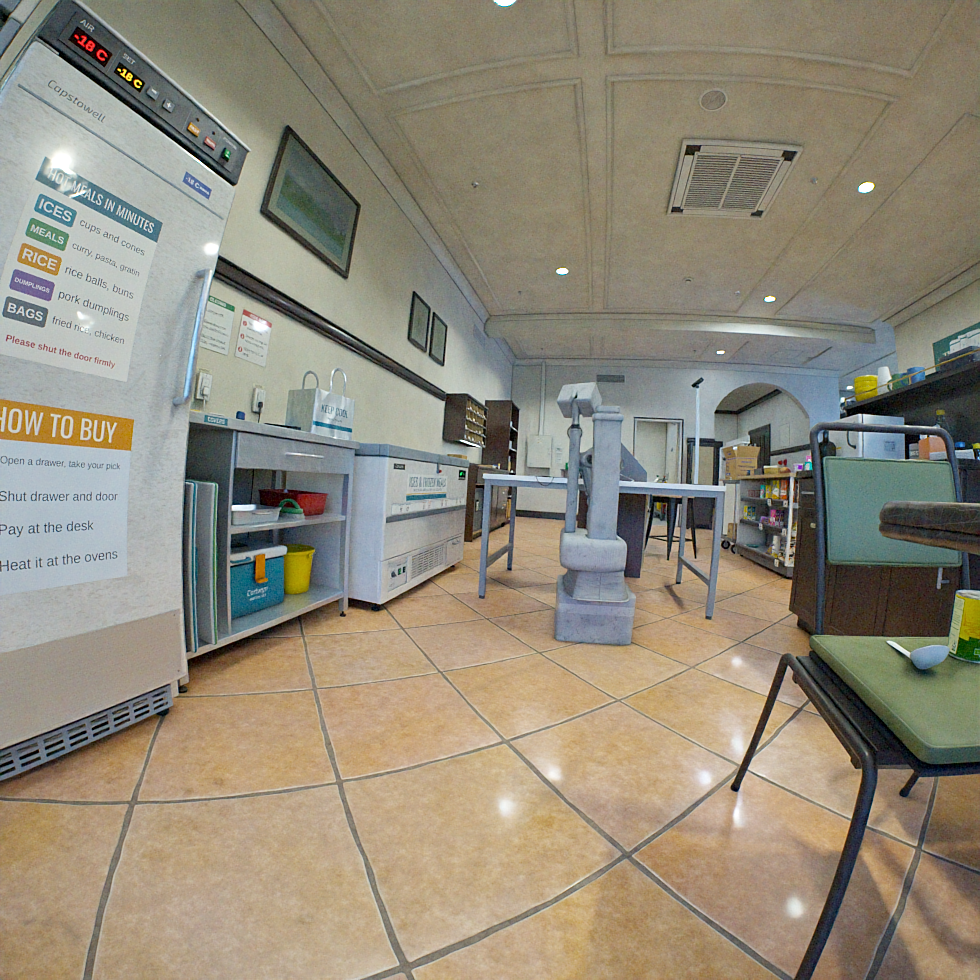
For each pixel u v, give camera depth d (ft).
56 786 1.528
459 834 2.047
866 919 1.011
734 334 16.573
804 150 6.638
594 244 12.329
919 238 7.990
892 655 1.453
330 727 3.079
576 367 25.392
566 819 2.200
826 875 1.378
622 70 5.829
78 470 1.998
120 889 1.096
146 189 2.169
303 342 7.293
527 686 4.183
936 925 0.786
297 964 1.041
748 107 5.998
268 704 3.252
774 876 1.485
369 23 5.043
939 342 10.366
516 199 10.374
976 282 8.208
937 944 0.690
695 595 8.043
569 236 12.026
